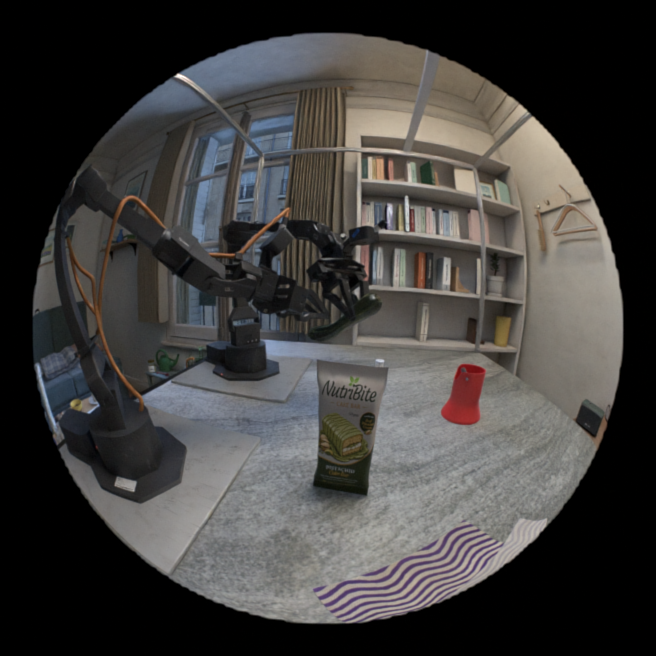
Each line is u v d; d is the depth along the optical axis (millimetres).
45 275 812
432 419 491
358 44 531
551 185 655
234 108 1296
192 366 765
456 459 343
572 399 633
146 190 1550
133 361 1842
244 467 329
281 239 383
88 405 787
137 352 1812
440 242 1203
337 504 268
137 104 487
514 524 152
